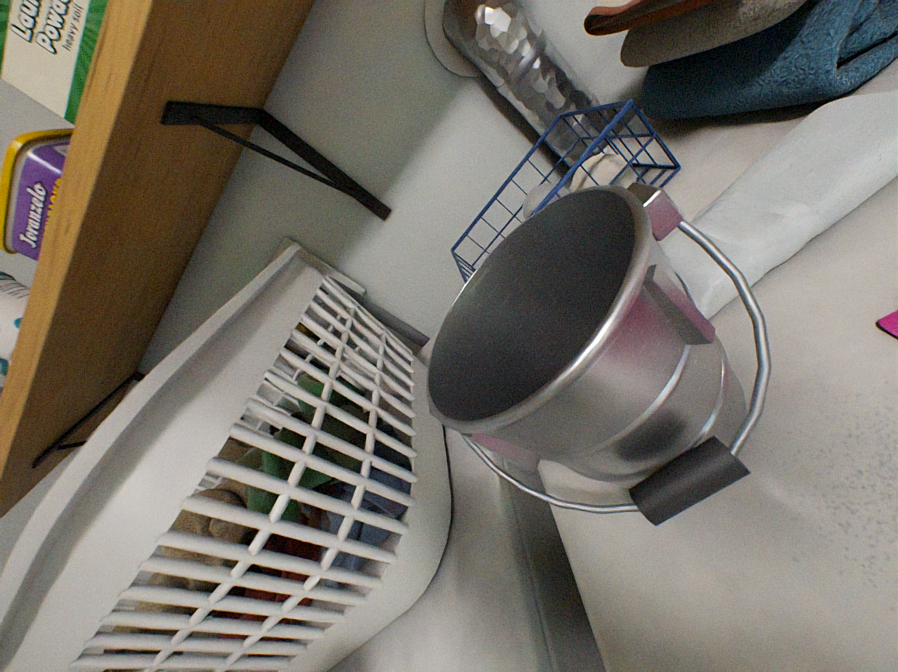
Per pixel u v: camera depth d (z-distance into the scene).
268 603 0.261
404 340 0.775
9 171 0.400
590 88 0.554
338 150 0.575
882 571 0.134
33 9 0.355
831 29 0.231
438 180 0.609
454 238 0.664
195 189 0.496
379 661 0.319
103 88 0.280
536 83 0.474
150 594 0.218
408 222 0.643
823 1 0.235
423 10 0.492
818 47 0.237
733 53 0.302
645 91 0.413
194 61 0.334
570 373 0.122
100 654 0.255
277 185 0.596
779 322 0.208
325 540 0.246
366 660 0.333
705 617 0.166
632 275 0.123
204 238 0.633
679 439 0.165
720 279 0.228
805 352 0.190
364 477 0.278
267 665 0.314
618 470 0.180
